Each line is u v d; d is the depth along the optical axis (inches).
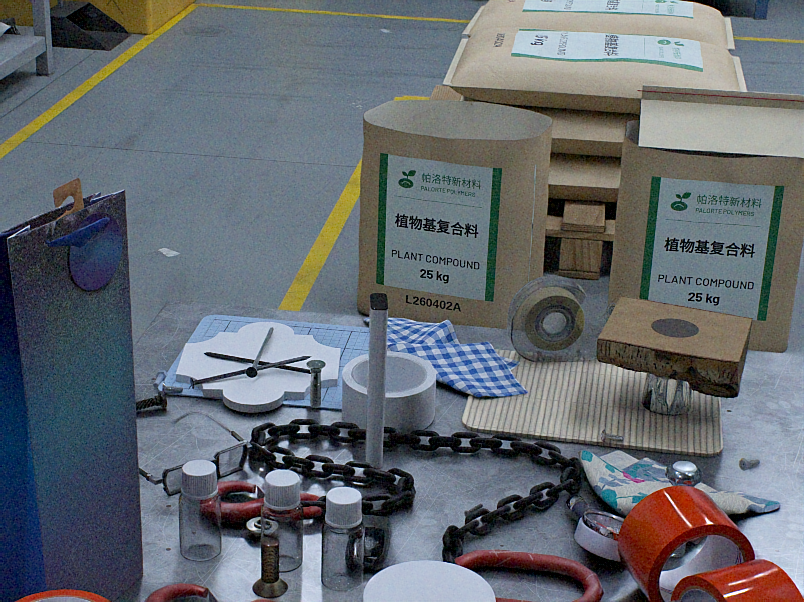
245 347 68.85
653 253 126.85
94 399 47.81
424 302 131.70
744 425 64.43
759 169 122.80
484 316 130.42
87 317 46.73
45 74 207.38
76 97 198.00
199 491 52.31
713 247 125.85
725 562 51.62
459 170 126.08
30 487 46.78
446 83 143.75
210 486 52.43
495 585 52.59
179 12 246.22
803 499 58.82
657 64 143.06
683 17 160.45
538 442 60.89
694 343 62.70
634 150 124.62
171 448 60.91
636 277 128.05
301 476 59.16
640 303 66.47
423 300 131.69
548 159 131.00
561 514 57.15
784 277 126.43
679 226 125.62
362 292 133.96
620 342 62.55
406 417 62.12
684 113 125.88
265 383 65.49
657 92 126.73
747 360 70.54
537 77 142.70
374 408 58.80
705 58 145.62
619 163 146.80
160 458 60.13
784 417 65.25
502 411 64.48
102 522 49.39
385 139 127.45
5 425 46.19
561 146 145.31
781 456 61.99
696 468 53.46
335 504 50.71
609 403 65.52
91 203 46.64
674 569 53.05
